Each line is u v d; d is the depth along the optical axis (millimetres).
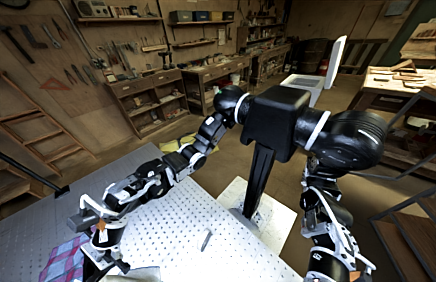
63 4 1358
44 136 1526
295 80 1931
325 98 3017
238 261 462
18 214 651
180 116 2759
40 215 639
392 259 935
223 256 475
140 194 295
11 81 1284
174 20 2046
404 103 1196
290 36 4635
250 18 3278
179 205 628
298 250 1038
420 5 2927
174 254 490
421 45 2151
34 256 515
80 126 1847
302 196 379
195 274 445
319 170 349
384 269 928
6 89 1321
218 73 2538
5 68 1272
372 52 3666
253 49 3252
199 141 444
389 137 1639
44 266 490
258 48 3369
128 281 358
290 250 1041
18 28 1231
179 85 2524
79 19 1350
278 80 4222
